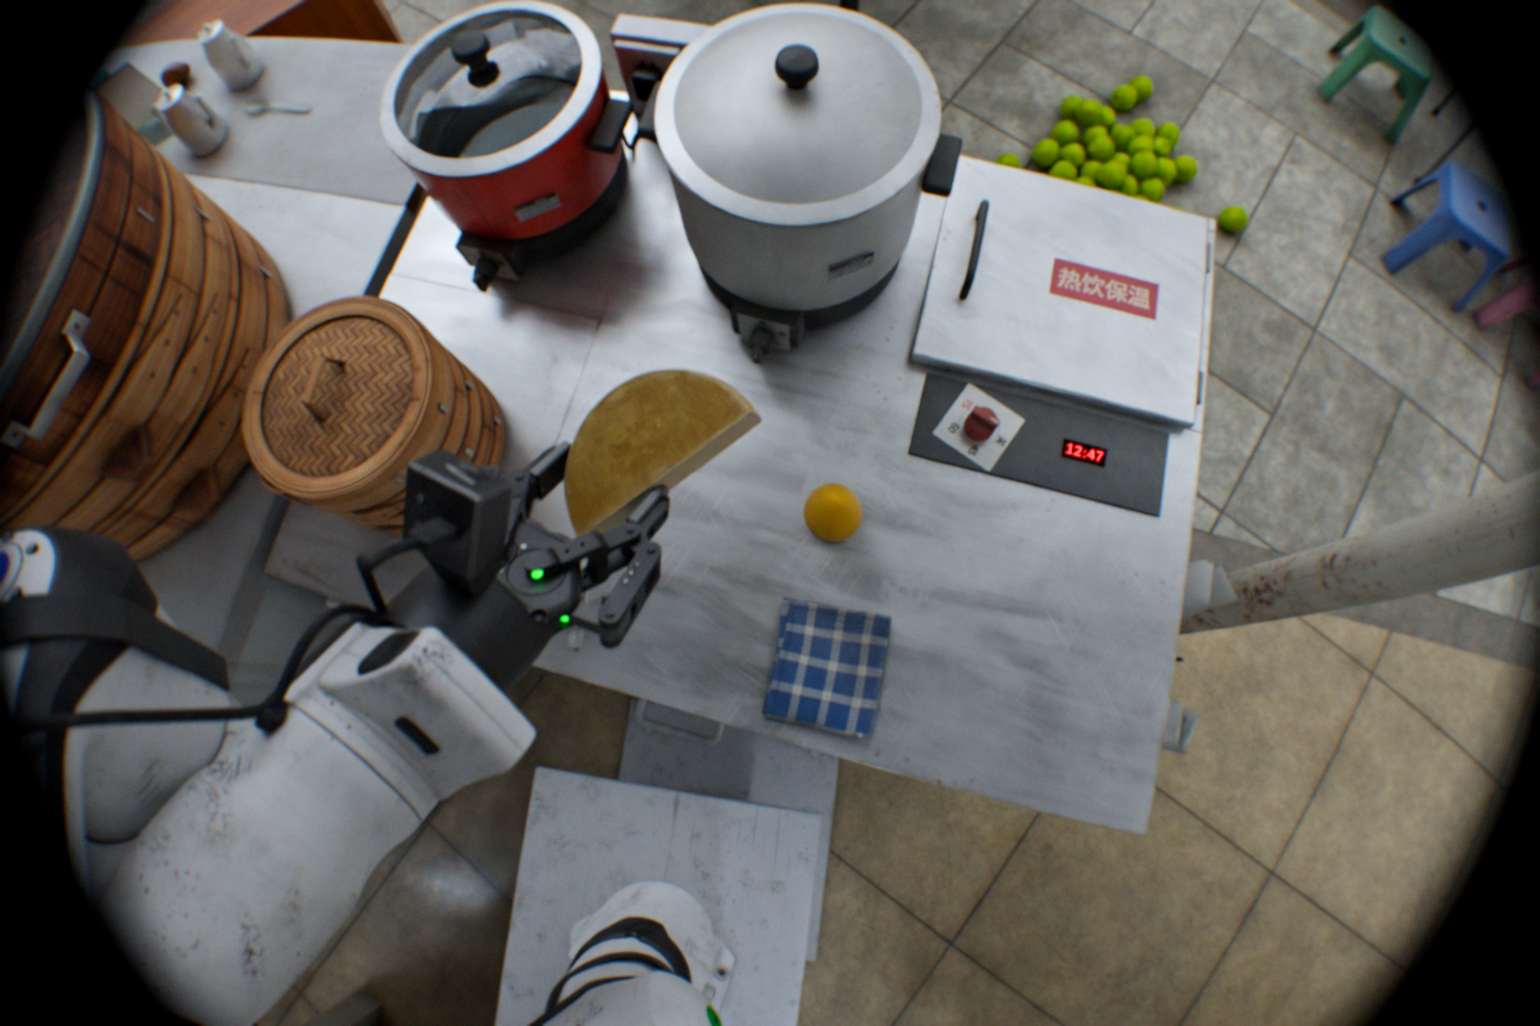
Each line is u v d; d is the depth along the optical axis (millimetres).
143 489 678
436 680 253
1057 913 1313
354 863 259
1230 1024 1231
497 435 758
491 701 266
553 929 742
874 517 752
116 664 225
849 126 605
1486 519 498
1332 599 715
